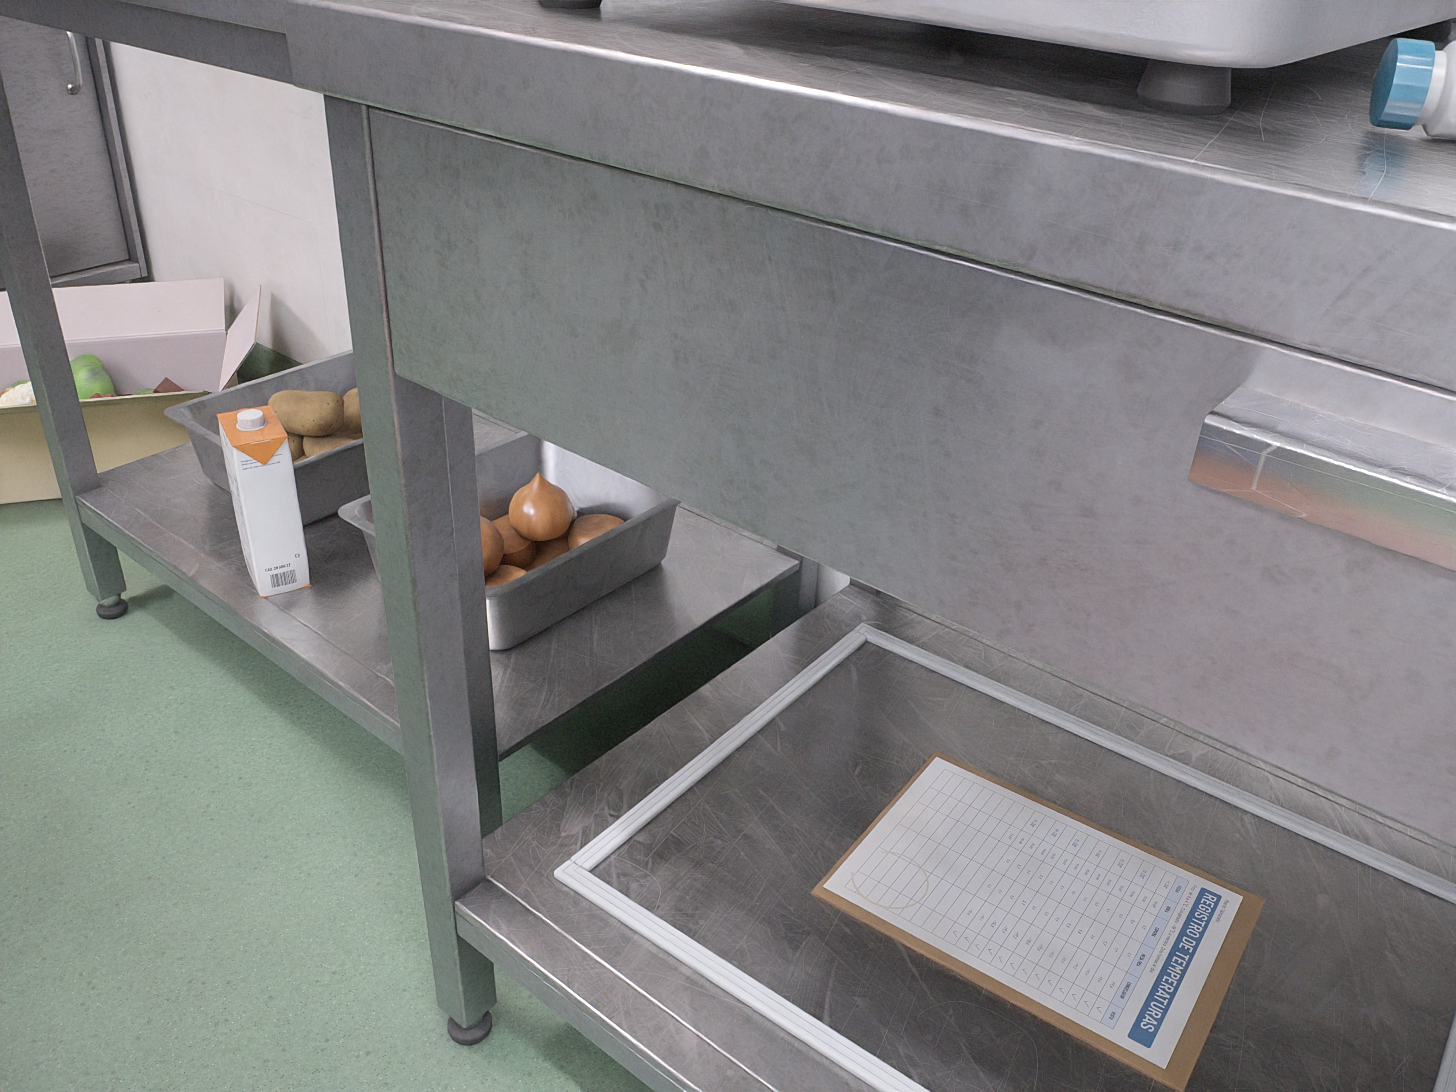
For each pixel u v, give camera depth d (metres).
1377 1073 0.869
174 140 2.158
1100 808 1.107
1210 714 0.457
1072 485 0.458
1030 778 1.139
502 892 0.988
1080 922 0.981
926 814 1.084
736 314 0.534
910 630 1.344
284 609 1.323
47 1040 1.064
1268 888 1.027
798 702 1.223
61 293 2.118
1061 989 0.921
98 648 1.572
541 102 0.545
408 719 0.894
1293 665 0.428
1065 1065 0.868
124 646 1.579
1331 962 0.959
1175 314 0.409
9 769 1.366
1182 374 0.414
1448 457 0.361
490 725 1.106
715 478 0.583
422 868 0.983
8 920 1.178
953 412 0.481
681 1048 0.868
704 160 0.497
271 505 1.292
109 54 2.195
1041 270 0.420
